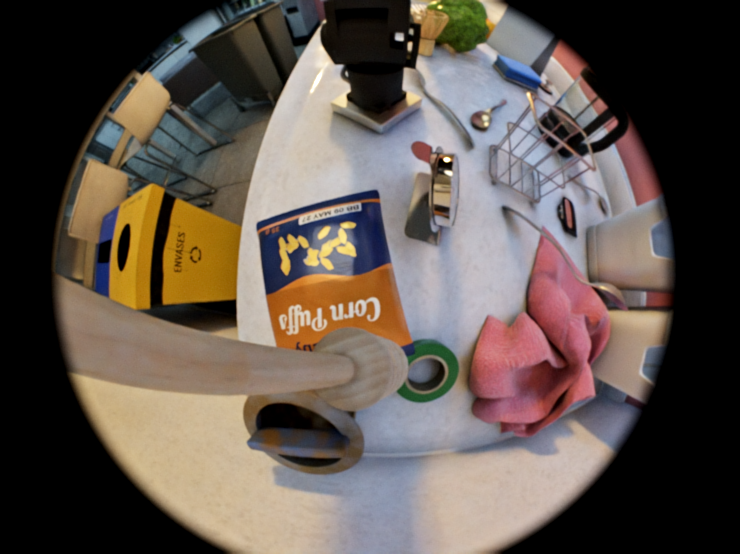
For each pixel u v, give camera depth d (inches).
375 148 8.00
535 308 6.47
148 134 18.18
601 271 5.73
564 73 4.96
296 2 22.76
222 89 51.14
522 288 7.29
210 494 2.78
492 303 7.38
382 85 5.70
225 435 6.77
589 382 3.67
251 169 45.93
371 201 6.98
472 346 7.36
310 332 6.27
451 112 7.46
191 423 6.49
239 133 47.38
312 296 6.33
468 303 7.46
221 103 50.00
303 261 6.44
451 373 6.66
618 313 4.29
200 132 38.71
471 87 7.85
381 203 7.86
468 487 4.28
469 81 7.88
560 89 6.64
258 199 8.26
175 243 16.89
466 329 7.42
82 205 8.24
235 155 46.81
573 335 4.87
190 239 19.42
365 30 2.72
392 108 7.32
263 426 5.08
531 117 7.48
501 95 7.69
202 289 22.20
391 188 7.86
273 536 2.00
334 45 3.31
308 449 3.99
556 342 5.53
